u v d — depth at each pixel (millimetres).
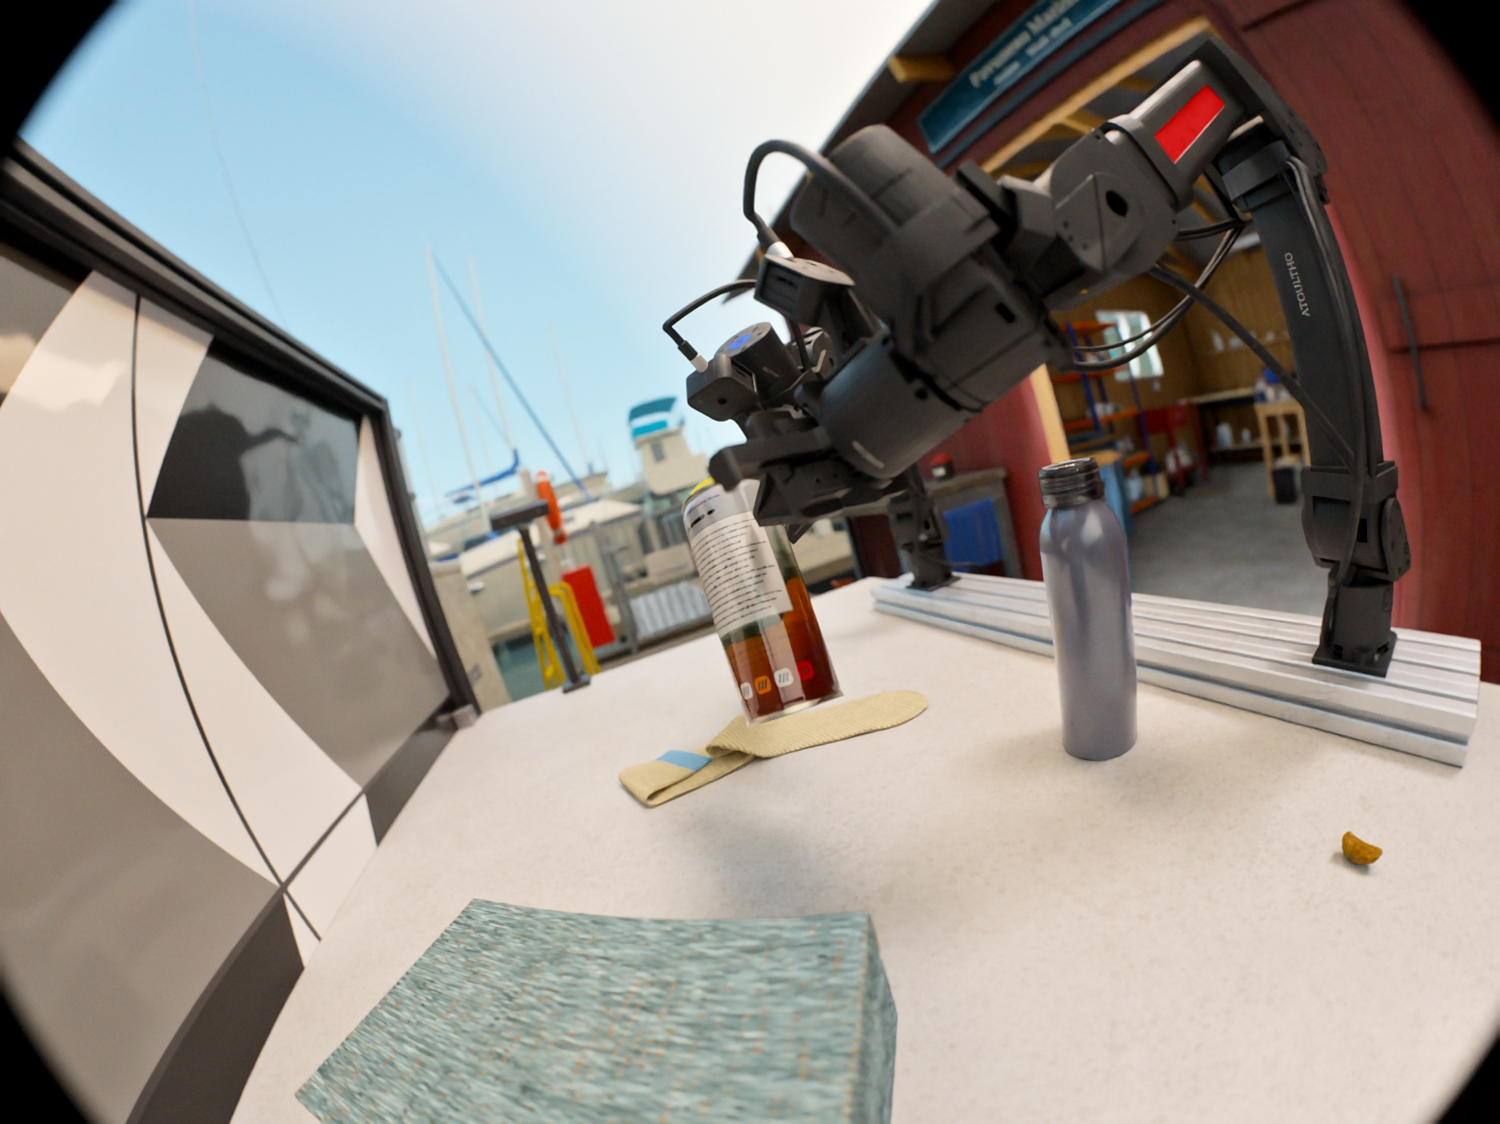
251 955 203
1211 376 4813
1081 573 310
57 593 123
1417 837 99
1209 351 4697
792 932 182
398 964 277
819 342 512
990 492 1963
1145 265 153
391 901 366
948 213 148
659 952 184
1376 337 518
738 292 3383
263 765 334
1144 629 421
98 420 168
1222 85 131
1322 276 156
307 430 578
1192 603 426
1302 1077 55
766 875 341
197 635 289
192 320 288
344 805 448
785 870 341
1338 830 150
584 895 357
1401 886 88
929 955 229
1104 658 315
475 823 511
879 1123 119
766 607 315
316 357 563
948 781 387
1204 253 3985
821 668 313
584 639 3381
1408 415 483
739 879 343
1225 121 137
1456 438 366
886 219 148
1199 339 4765
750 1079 115
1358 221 410
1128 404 4441
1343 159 354
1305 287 174
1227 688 311
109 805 131
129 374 203
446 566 1738
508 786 598
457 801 579
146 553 233
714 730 626
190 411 305
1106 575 304
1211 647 341
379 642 691
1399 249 342
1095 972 174
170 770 208
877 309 191
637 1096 112
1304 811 180
